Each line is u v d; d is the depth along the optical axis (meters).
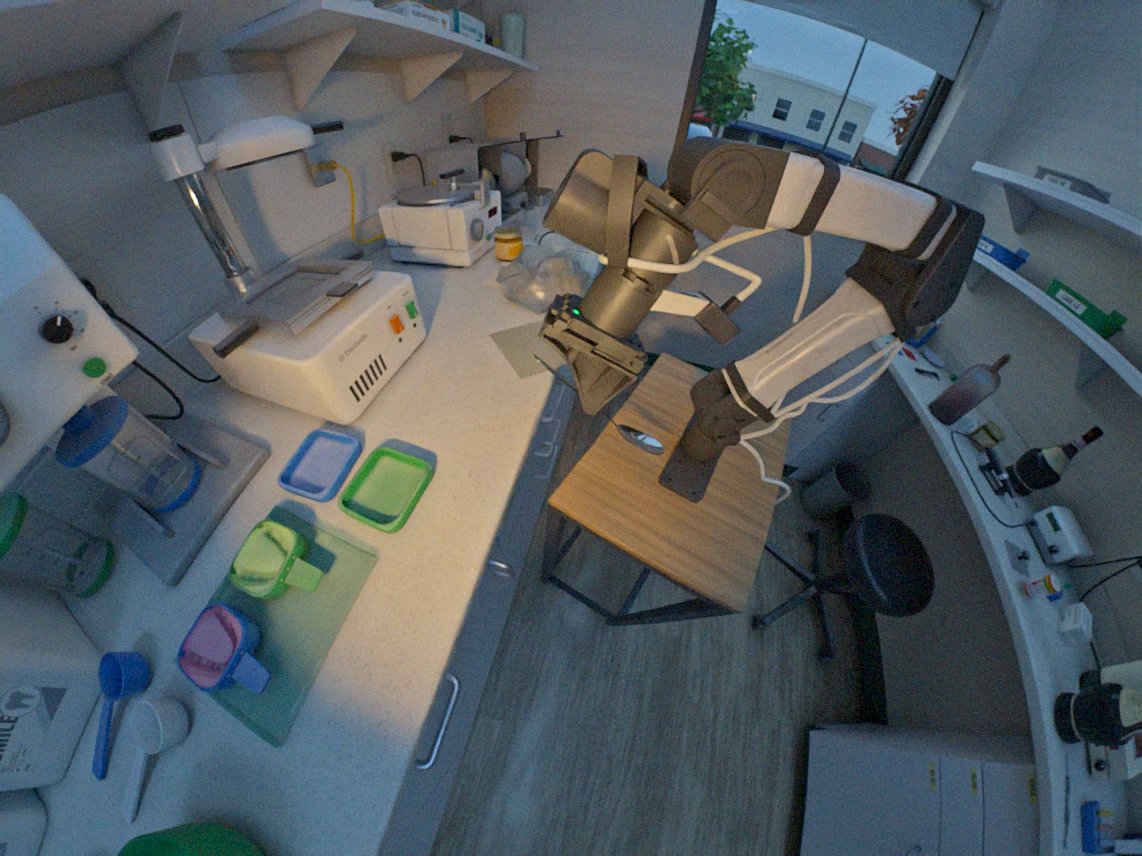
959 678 0.466
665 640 0.927
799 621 0.948
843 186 0.164
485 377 0.456
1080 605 0.221
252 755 0.143
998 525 0.403
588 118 0.968
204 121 0.269
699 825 0.529
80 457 0.152
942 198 0.145
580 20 0.701
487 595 0.503
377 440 0.372
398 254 0.684
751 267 1.260
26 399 0.095
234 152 0.250
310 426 0.377
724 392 0.379
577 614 0.982
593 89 0.882
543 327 0.266
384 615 0.245
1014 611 0.289
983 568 0.537
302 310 0.297
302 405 0.359
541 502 1.099
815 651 0.868
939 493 0.762
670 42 0.704
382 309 0.373
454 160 0.704
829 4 0.480
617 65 0.801
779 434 0.523
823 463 1.247
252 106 0.323
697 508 0.423
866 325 0.253
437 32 0.392
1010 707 0.299
